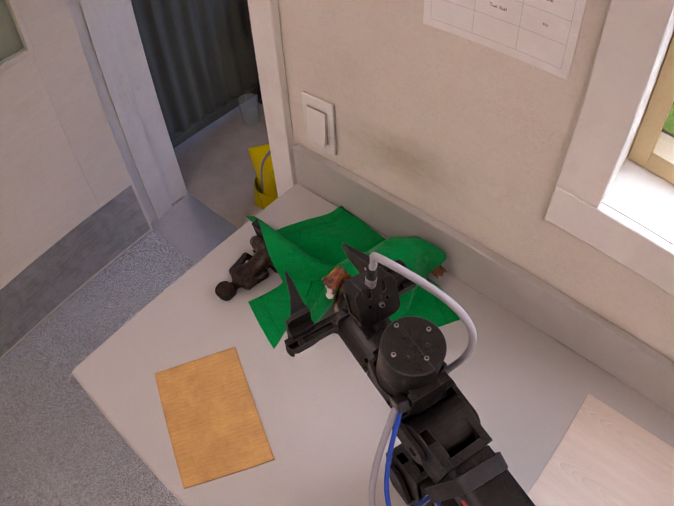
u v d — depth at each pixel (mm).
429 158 798
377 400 777
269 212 1036
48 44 1380
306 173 1035
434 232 877
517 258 802
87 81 1584
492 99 642
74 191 1779
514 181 707
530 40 544
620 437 704
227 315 883
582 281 730
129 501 1476
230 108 2719
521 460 700
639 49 439
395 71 726
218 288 885
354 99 827
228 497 681
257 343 846
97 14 1508
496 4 542
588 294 736
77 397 1718
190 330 864
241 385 794
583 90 538
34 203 1647
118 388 793
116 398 781
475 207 797
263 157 2042
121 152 1930
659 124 600
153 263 2119
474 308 876
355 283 485
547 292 773
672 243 570
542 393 768
